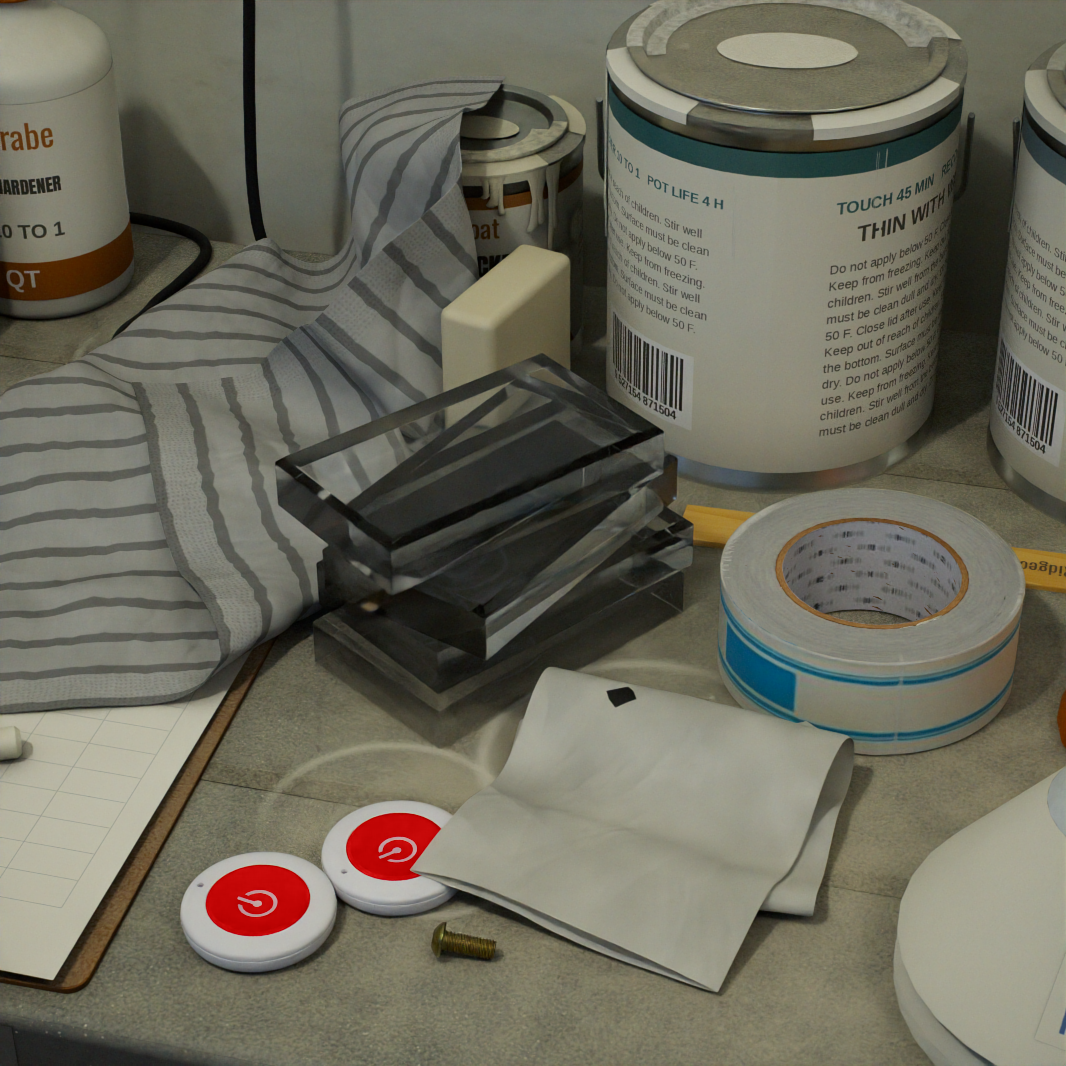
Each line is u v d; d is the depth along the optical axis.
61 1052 0.934
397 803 1.007
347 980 0.943
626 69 1.155
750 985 0.939
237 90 1.440
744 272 1.148
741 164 1.119
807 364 1.173
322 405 1.249
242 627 1.084
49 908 0.964
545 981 0.942
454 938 0.947
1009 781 1.035
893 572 1.117
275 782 1.038
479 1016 0.927
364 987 0.940
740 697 1.073
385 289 1.195
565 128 1.265
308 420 1.246
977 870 0.906
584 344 1.333
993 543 1.090
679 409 1.206
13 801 1.018
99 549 1.163
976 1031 0.882
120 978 0.945
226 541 1.155
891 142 1.120
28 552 1.161
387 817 1.000
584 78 1.379
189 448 1.195
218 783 1.038
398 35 1.394
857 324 1.167
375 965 0.950
